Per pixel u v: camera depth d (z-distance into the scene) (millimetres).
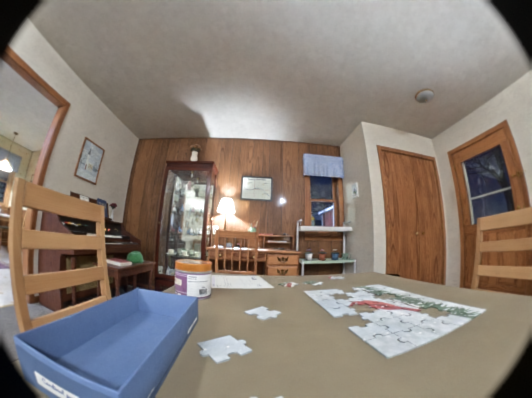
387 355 171
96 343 147
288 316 350
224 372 163
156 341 198
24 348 52
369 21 976
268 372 169
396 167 2207
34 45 629
